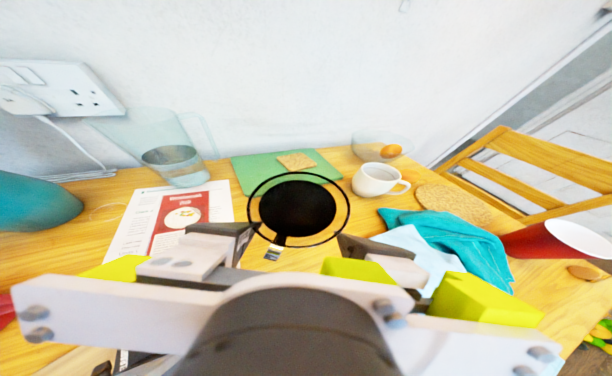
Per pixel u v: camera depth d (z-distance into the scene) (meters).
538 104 1.949
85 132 0.338
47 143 0.334
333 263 0.057
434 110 0.636
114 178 0.391
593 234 0.271
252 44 0.299
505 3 0.374
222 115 0.396
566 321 0.252
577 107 1.099
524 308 0.052
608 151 1.031
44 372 0.167
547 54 0.561
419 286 0.068
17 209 0.237
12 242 0.266
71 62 0.246
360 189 0.380
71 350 0.187
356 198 0.413
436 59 0.444
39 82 0.236
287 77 0.367
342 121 0.535
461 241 0.306
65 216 0.290
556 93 1.825
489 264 0.284
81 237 0.282
